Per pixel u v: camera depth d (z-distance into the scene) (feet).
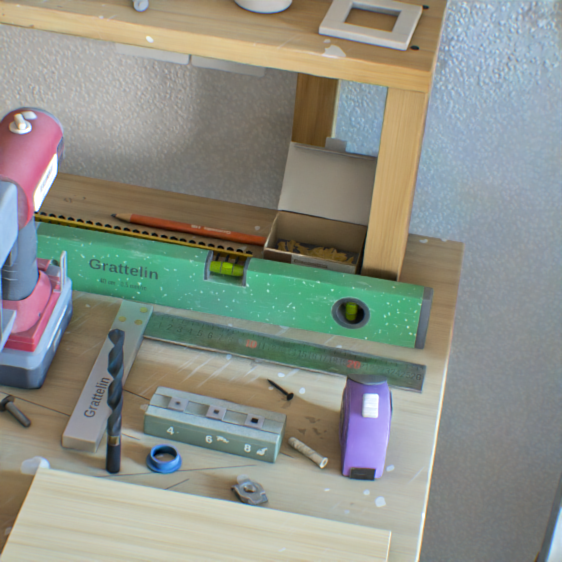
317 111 5.203
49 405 4.458
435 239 5.318
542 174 5.300
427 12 4.679
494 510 6.240
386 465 4.369
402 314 4.742
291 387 4.613
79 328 4.758
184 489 4.224
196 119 5.435
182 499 4.109
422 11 4.682
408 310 4.730
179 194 5.414
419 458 4.404
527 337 5.711
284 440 4.419
